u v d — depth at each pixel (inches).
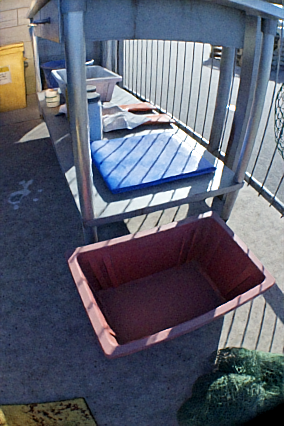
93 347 23.96
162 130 46.66
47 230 38.86
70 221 40.54
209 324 25.85
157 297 29.31
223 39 22.54
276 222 39.37
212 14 20.31
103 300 29.05
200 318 19.61
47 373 20.67
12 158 56.29
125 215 29.60
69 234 38.30
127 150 39.39
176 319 26.60
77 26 15.84
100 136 41.98
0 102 79.33
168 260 31.56
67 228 39.30
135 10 18.45
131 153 38.67
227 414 12.13
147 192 32.16
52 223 40.11
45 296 29.43
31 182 48.85
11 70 73.55
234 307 20.22
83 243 36.92
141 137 42.53
